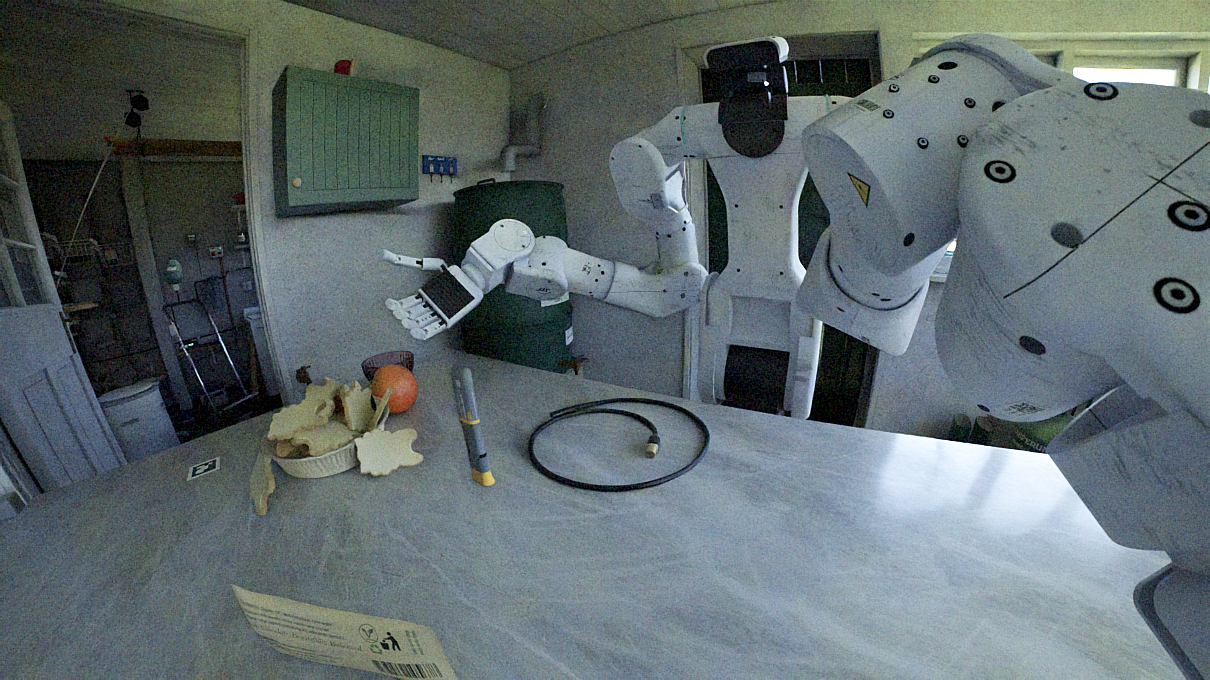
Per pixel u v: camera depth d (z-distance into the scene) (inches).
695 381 78.93
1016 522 8.95
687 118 21.86
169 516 9.43
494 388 25.56
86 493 9.26
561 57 69.84
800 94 57.48
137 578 6.52
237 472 13.30
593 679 6.91
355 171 44.33
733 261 24.04
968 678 5.02
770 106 18.92
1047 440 34.14
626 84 65.24
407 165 52.06
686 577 10.17
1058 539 7.63
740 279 24.25
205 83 42.82
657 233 29.31
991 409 4.02
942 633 6.31
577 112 72.10
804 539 11.05
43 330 24.74
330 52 41.10
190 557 7.96
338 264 52.29
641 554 11.29
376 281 59.52
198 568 7.66
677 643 7.87
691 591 9.61
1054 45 28.71
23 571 5.18
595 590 9.83
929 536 9.70
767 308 24.96
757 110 19.34
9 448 15.92
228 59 39.39
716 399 30.59
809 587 9.03
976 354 3.61
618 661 7.42
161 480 11.41
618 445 18.26
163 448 47.31
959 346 4.03
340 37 41.57
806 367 23.18
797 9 45.65
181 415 72.88
